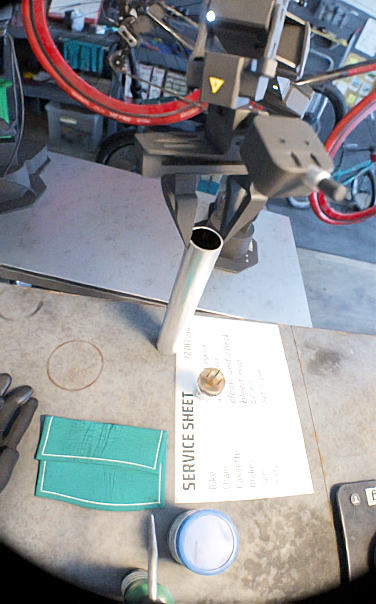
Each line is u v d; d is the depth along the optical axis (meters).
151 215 0.828
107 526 0.316
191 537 0.278
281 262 0.853
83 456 0.356
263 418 0.461
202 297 0.685
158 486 0.359
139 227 0.781
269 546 0.343
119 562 0.293
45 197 0.756
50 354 0.434
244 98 0.223
